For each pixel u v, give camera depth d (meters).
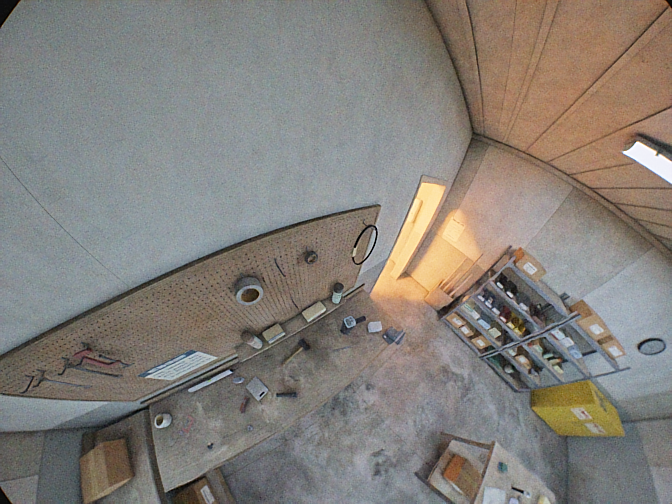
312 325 1.256
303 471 0.634
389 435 1.000
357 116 0.379
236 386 0.715
